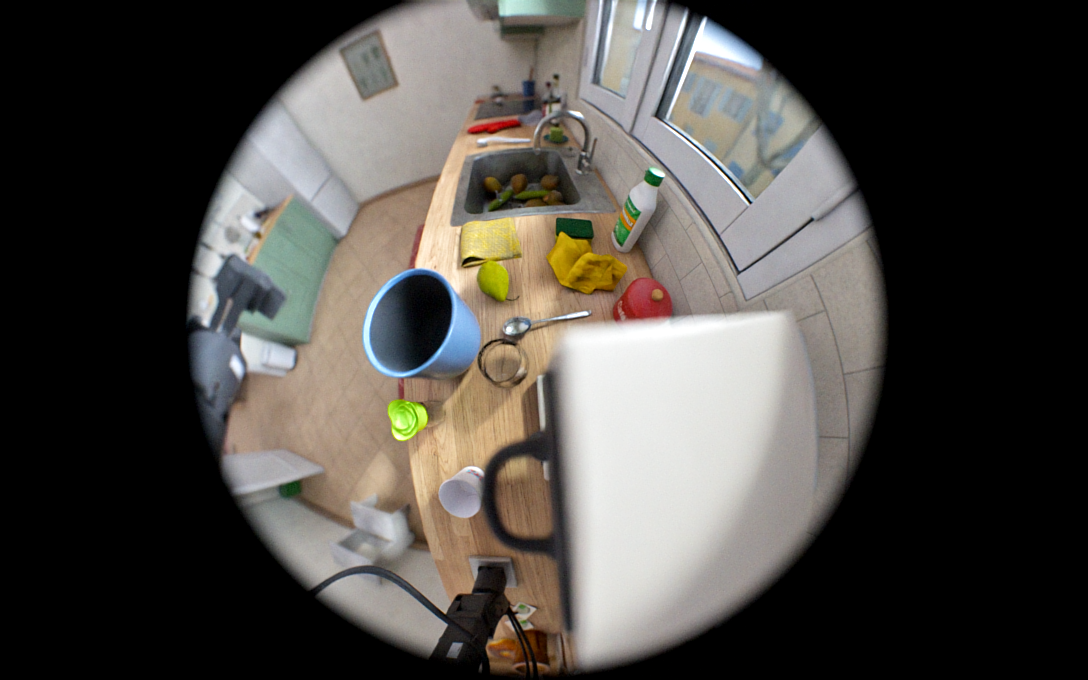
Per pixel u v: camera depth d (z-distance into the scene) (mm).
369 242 1646
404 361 281
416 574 509
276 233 794
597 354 59
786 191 96
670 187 301
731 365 57
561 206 498
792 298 120
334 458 950
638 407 53
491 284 359
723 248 227
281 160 555
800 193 80
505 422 329
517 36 553
